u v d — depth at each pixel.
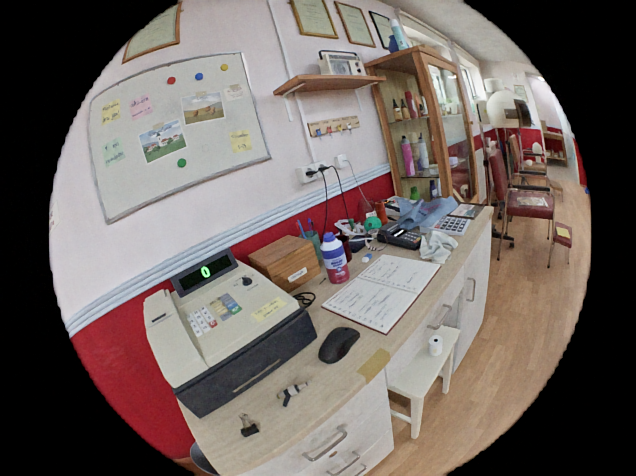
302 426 0.336
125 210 0.580
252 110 0.804
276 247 0.816
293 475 0.348
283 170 0.934
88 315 0.489
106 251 0.554
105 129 0.485
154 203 0.649
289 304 0.499
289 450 0.329
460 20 1.350
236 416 0.370
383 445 0.604
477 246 0.822
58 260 0.402
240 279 0.599
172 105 0.622
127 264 0.605
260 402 0.400
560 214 1.892
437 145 1.064
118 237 0.580
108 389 0.490
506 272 1.544
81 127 0.410
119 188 0.558
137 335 0.626
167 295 0.564
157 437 0.600
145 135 0.585
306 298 0.690
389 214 1.160
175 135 0.649
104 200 0.528
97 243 0.531
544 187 1.196
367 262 0.815
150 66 0.536
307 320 0.504
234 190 0.820
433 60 0.972
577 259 1.170
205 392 0.360
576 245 1.313
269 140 0.879
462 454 0.529
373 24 1.174
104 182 0.520
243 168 0.830
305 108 0.959
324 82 0.855
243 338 0.433
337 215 1.141
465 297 0.801
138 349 0.625
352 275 0.765
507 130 3.219
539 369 0.703
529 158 3.125
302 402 0.387
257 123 0.825
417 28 1.511
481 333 1.166
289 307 0.498
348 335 0.491
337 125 1.046
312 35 0.910
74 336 0.418
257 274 0.609
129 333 0.606
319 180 1.051
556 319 0.906
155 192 0.638
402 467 0.614
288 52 0.862
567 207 1.937
